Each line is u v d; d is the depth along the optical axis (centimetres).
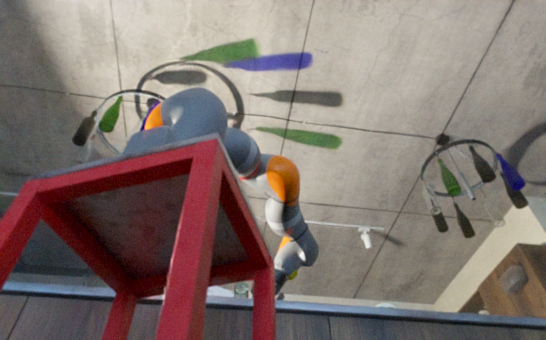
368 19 258.7
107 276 89.0
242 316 126.4
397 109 305.3
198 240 52.1
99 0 248.5
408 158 338.4
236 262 91.4
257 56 274.8
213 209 58.9
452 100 300.6
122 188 75.9
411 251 425.8
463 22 260.9
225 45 269.2
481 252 418.7
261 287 84.6
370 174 350.2
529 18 259.8
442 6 253.8
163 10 253.1
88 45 267.9
